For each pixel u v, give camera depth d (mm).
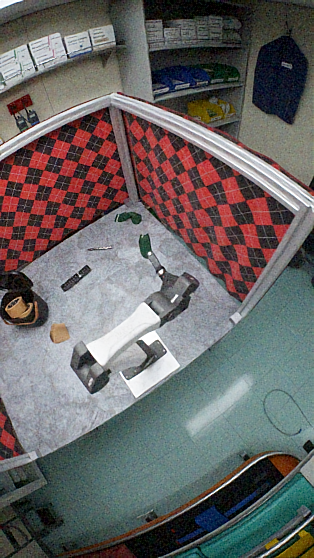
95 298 999
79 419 754
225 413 1420
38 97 1042
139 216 1205
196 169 674
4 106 940
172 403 1489
